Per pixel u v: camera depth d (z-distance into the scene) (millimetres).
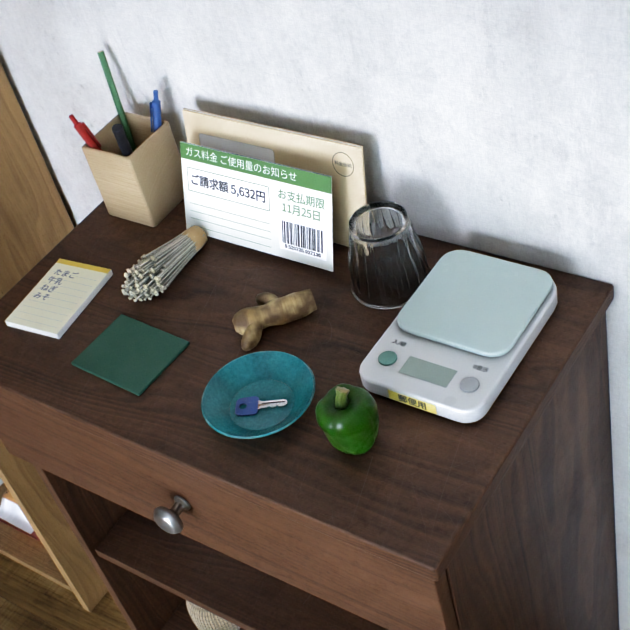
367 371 1073
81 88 1398
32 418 1235
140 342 1193
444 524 960
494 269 1125
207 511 1138
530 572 1171
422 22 1031
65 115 1459
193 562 1469
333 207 1212
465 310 1093
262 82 1207
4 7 1372
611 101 974
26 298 1278
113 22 1276
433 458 1012
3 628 1897
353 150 1156
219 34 1192
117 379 1161
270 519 1067
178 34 1229
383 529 969
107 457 1190
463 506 969
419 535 958
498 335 1061
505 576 1110
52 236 1596
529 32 973
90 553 1518
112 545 1515
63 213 1602
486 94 1047
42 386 1182
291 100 1201
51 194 1573
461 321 1083
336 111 1174
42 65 1411
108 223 1361
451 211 1180
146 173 1298
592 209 1070
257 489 1028
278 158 1222
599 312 1105
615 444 1292
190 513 1167
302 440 1058
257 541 1120
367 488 1004
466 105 1070
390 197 1219
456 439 1022
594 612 1429
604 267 1113
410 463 1014
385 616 1073
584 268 1129
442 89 1073
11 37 1407
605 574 1424
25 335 1245
